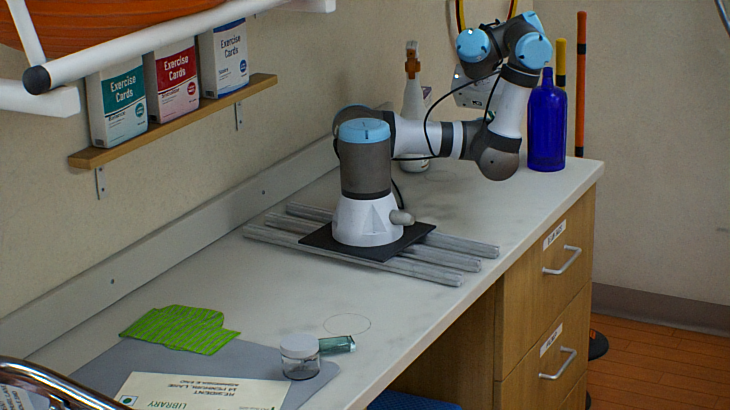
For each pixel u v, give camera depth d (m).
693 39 3.303
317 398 1.643
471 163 2.550
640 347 3.517
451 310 1.895
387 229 2.076
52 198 1.808
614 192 3.591
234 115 2.218
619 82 3.462
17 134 1.718
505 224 2.219
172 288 2.000
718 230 3.462
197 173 2.142
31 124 1.742
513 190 2.387
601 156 3.572
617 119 3.505
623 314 3.708
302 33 2.387
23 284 1.777
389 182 2.080
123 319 1.893
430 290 1.960
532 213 2.266
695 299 3.574
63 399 1.050
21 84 1.098
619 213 3.606
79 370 1.728
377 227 2.078
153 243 2.023
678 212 3.507
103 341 1.822
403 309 1.897
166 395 1.646
